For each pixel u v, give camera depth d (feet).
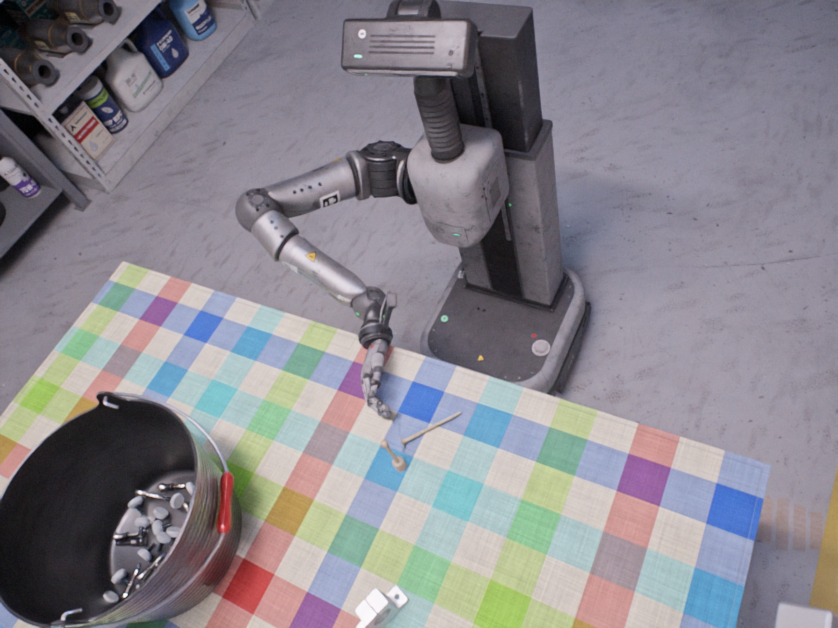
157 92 10.262
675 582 3.075
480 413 3.747
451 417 3.748
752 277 6.591
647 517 3.252
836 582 5.068
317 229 8.317
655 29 8.870
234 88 10.362
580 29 9.225
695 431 5.907
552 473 3.472
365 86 9.645
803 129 7.425
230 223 8.737
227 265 8.336
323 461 3.810
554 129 8.310
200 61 10.540
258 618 3.419
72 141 8.916
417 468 3.657
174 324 4.637
